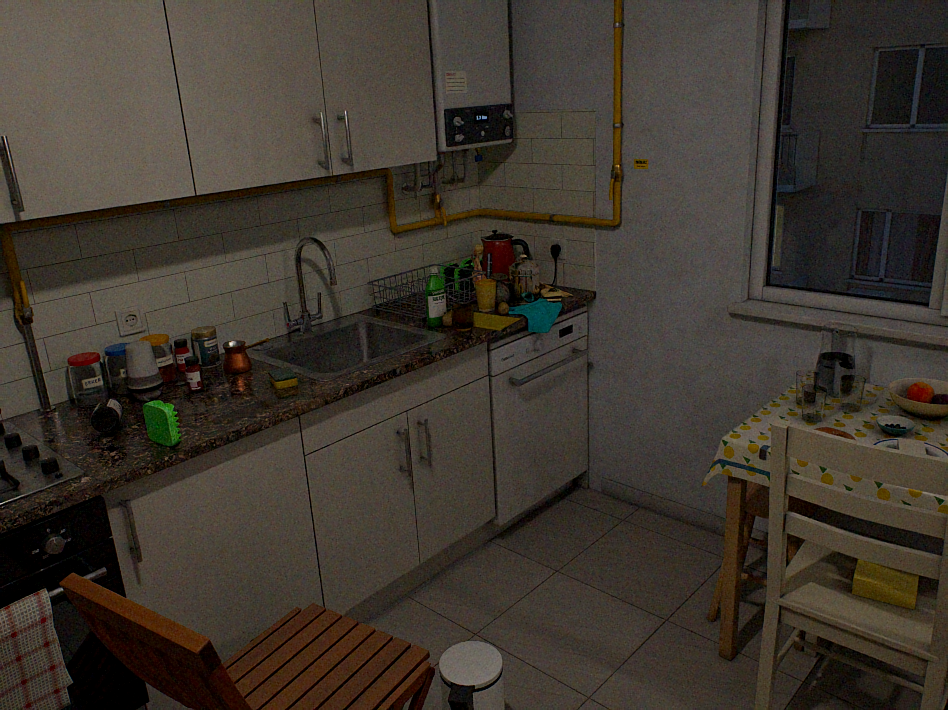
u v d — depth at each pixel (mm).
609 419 3350
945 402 2285
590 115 3004
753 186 2714
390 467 2572
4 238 2102
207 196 2502
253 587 2250
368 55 2522
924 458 1650
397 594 2805
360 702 1755
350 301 3063
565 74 3039
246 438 2143
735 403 2929
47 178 1894
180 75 2087
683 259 2913
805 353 2699
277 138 2333
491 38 2969
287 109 2340
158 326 2505
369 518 2543
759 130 2655
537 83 3136
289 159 2376
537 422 3120
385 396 2499
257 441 2171
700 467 3108
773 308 2716
